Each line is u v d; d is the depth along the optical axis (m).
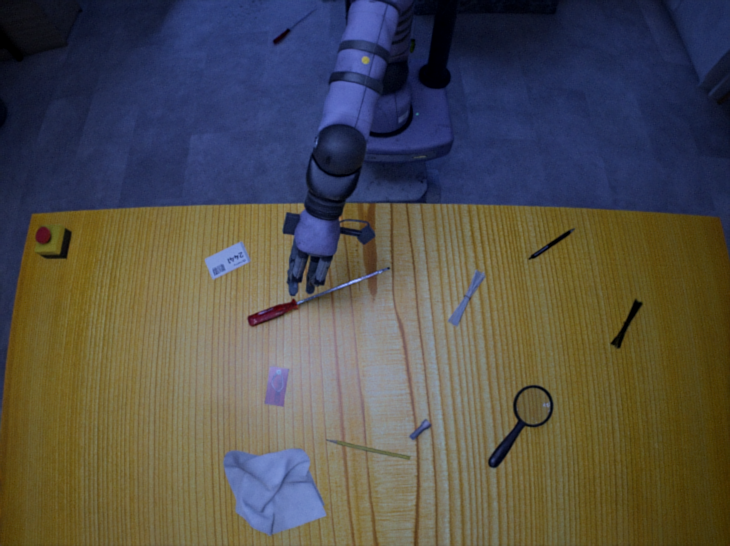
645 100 2.012
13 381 0.914
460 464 0.871
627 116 1.980
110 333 0.949
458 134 1.938
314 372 0.926
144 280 0.983
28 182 1.915
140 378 0.921
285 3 2.186
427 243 1.001
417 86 1.226
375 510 0.847
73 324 0.954
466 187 1.866
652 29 2.171
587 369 0.919
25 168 1.939
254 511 0.832
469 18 2.145
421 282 0.976
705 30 1.891
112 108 2.017
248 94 2.011
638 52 2.110
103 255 1.001
